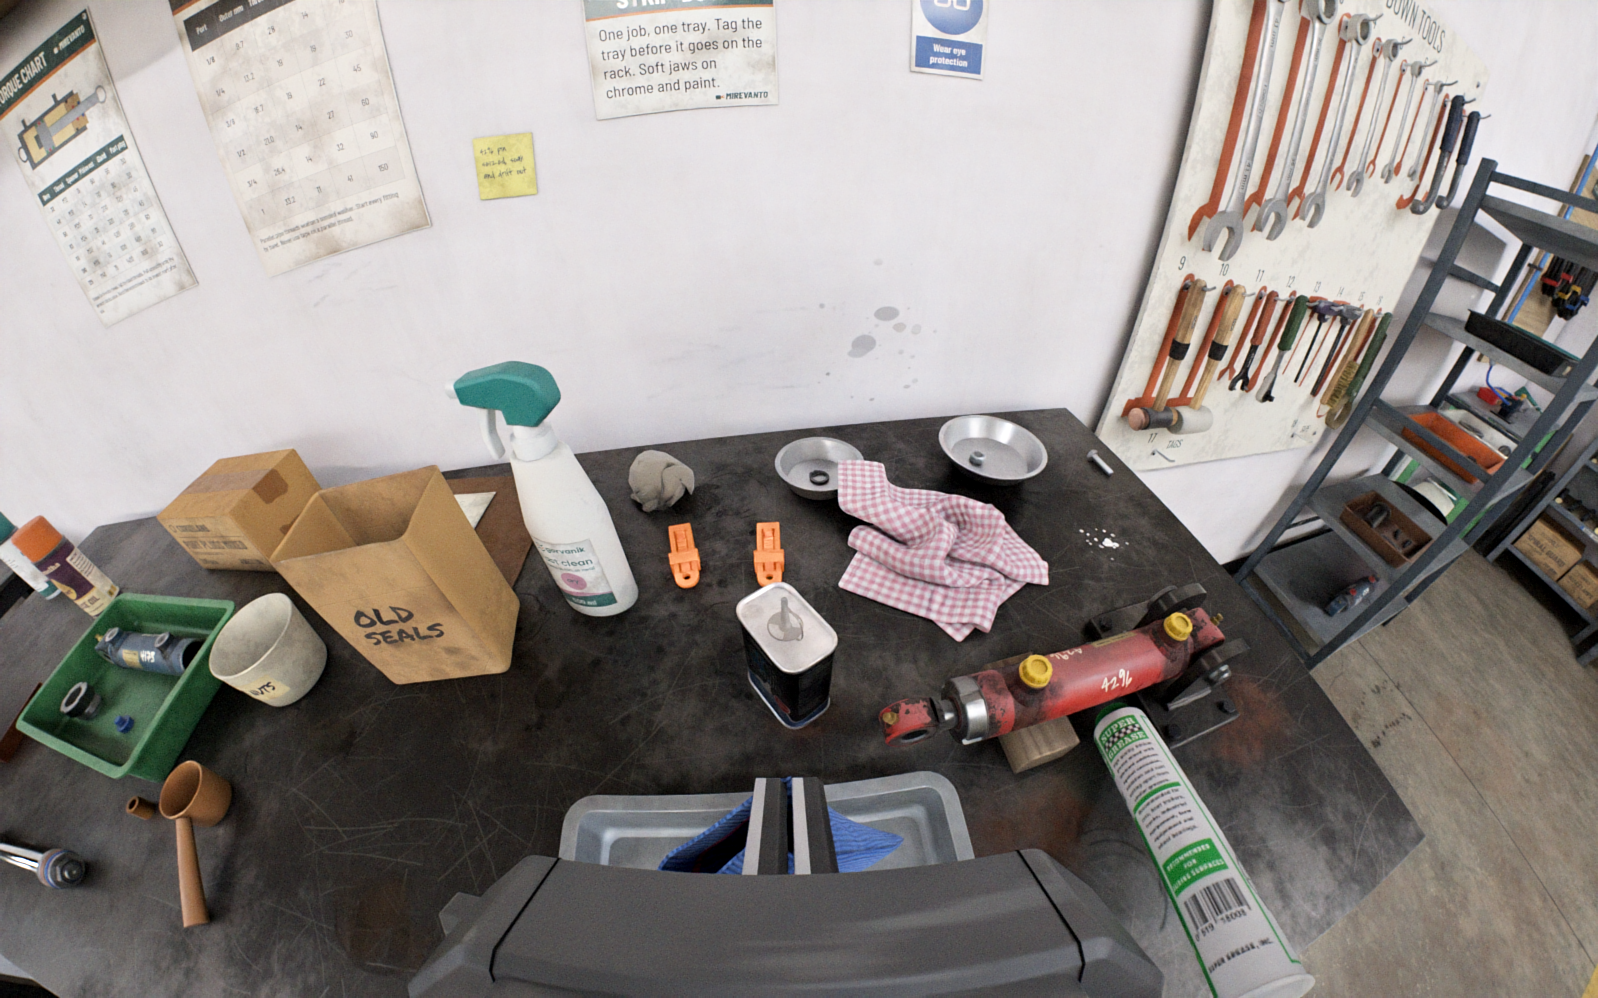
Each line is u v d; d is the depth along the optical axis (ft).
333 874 0.778
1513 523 4.147
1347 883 0.610
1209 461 3.271
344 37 1.023
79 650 0.970
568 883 0.193
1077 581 1.528
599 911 0.176
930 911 0.176
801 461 2.044
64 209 0.901
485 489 2.029
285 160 1.226
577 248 1.779
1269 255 1.970
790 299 2.071
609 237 1.775
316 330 1.719
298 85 1.070
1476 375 3.253
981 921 0.164
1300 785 0.843
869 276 2.042
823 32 1.362
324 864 0.791
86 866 0.529
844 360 2.309
